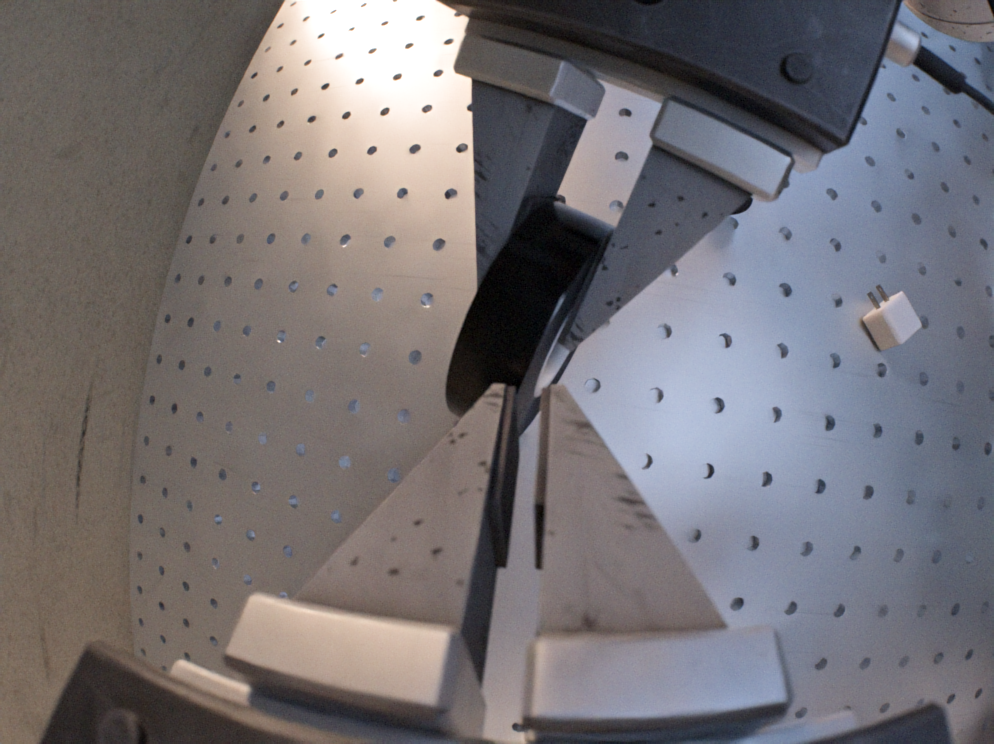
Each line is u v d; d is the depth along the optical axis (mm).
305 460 403
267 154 469
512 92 100
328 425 401
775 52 62
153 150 537
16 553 370
